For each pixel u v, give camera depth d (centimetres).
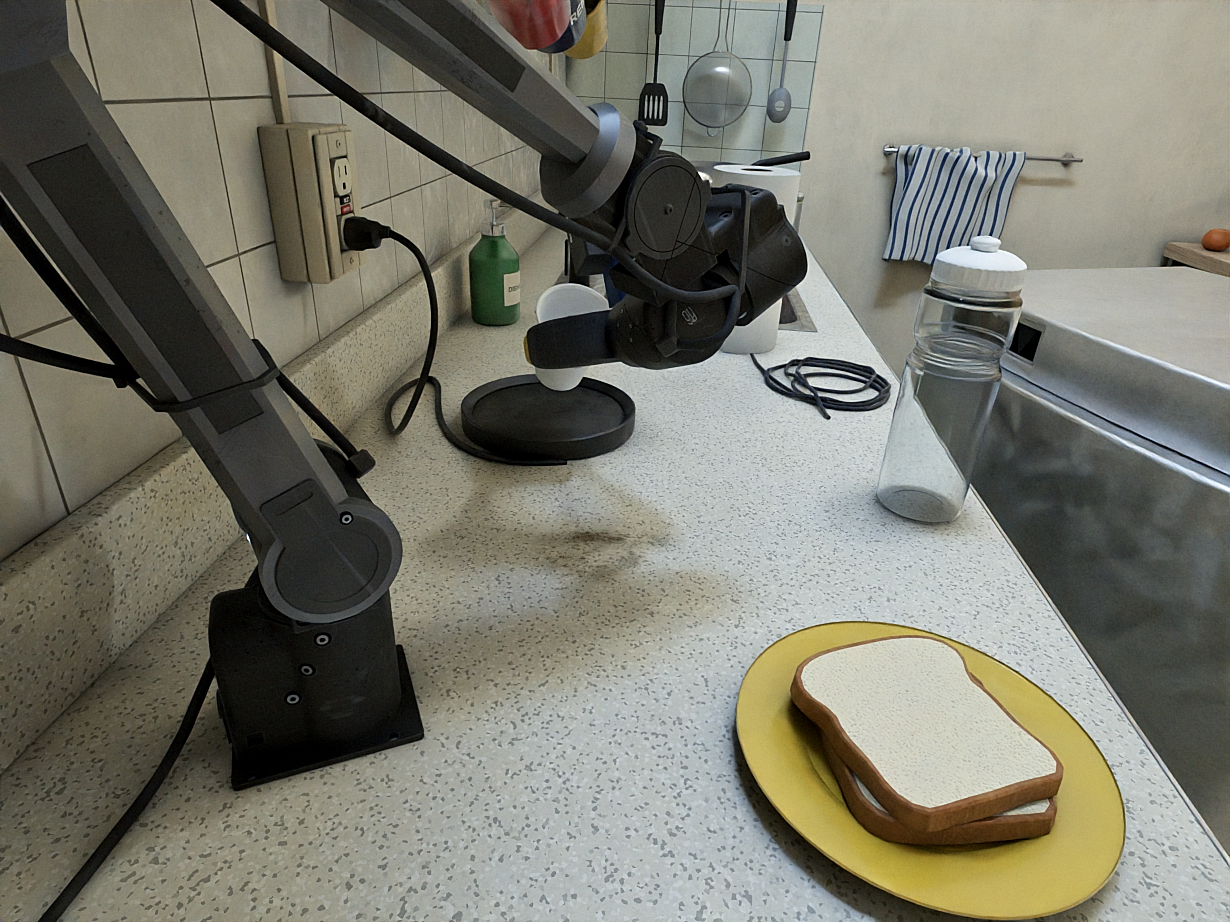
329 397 70.8
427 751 40.5
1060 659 49.6
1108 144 195.5
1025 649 50.3
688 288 43.6
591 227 40.3
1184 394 85.2
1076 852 35.4
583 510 63.7
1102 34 185.0
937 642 45.3
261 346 33.4
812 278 145.2
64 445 42.7
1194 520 83.0
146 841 35.2
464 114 112.5
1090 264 209.0
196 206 52.5
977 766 37.3
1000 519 109.0
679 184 38.2
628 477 69.4
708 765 40.5
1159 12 182.1
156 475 47.8
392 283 89.5
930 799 35.2
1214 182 197.4
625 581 55.0
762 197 42.8
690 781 39.6
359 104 27.2
